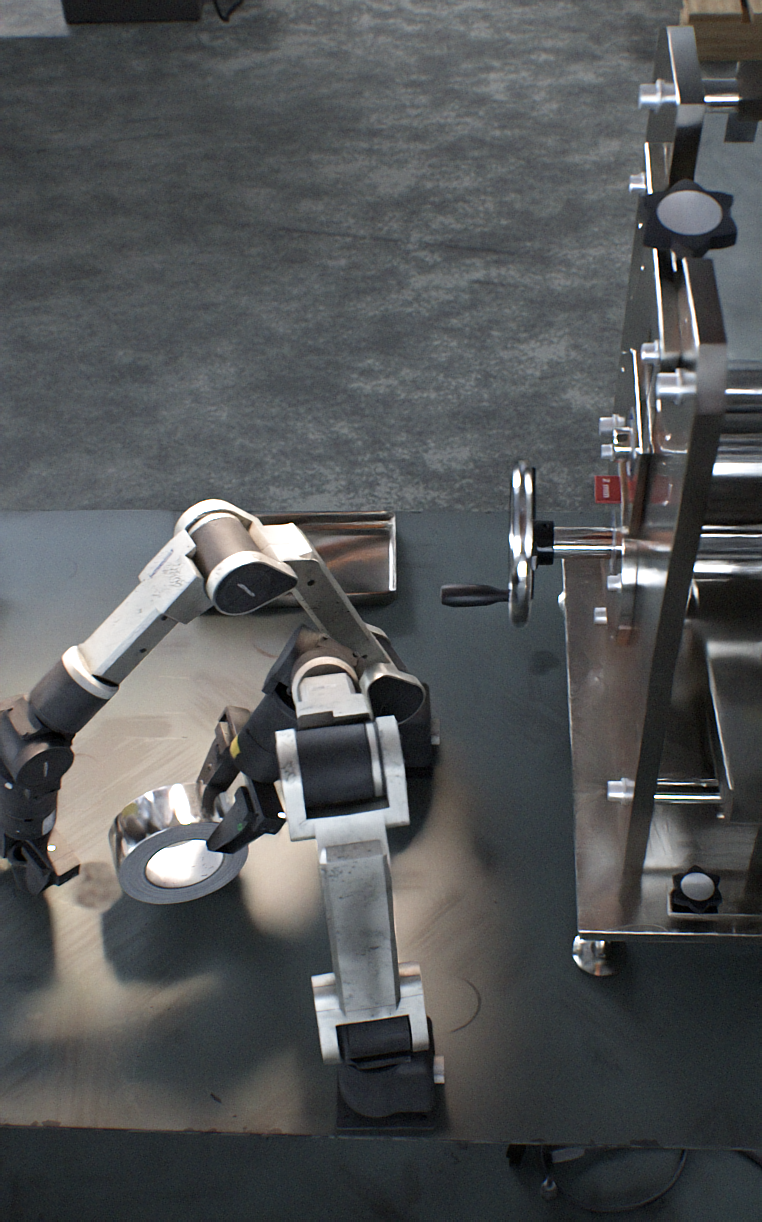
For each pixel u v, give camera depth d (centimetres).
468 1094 136.0
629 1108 134.4
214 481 288.3
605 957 143.1
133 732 167.0
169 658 174.3
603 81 389.5
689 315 98.1
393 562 182.5
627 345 140.0
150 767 163.5
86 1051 140.6
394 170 363.6
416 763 160.9
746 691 115.7
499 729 164.9
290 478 287.9
